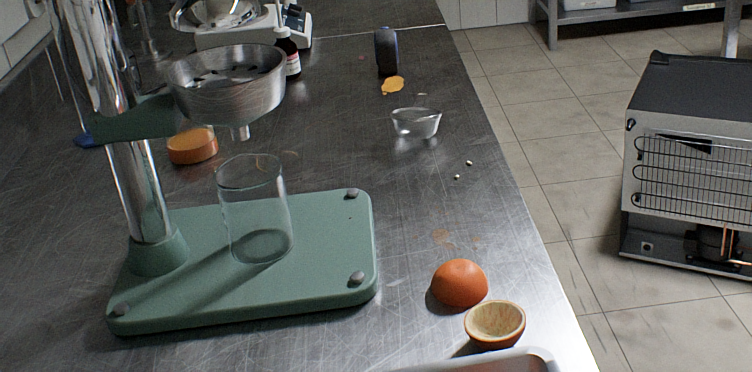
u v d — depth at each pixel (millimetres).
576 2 3703
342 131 1074
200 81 729
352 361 663
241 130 734
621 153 2732
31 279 810
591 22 4011
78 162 1050
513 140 2885
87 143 1088
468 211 863
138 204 742
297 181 955
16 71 1114
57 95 1229
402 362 657
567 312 698
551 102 3162
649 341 1878
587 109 3077
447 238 819
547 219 2392
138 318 711
